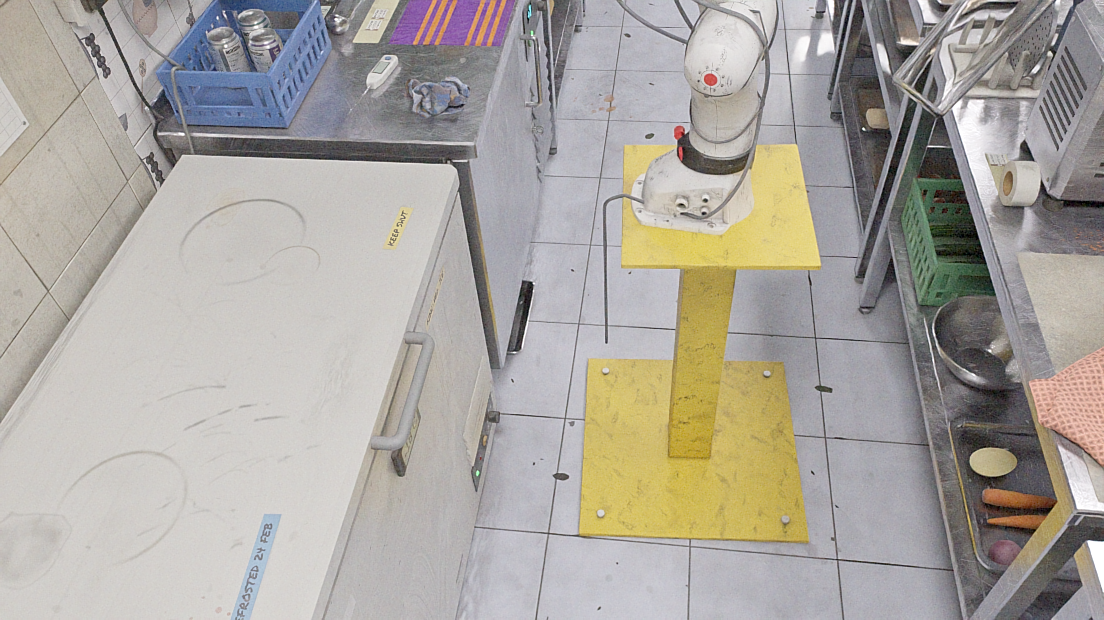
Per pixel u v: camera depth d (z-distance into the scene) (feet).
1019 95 5.412
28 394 4.227
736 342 7.806
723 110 4.411
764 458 6.915
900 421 7.134
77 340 4.456
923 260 6.341
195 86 5.837
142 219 5.093
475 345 6.216
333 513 3.686
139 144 5.651
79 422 4.092
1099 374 3.800
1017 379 5.812
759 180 5.242
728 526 6.528
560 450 7.130
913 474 6.792
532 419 7.353
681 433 6.705
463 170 5.617
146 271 4.784
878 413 7.200
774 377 7.459
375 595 4.261
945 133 7.073
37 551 3.638
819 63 10.809
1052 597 4.882
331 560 3.593
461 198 5.802
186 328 4.471
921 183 6.719
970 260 6.658
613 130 10.092
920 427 7.084
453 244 5.408
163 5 5.824
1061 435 3.748
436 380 5.187
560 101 10.555
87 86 5.124
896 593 6.150
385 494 4.327
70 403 4.174
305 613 3.406
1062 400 3.754
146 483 3.839
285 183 5.252
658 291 8.291
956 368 5.662
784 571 6.307
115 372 4.293
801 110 10.155
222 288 4.659
